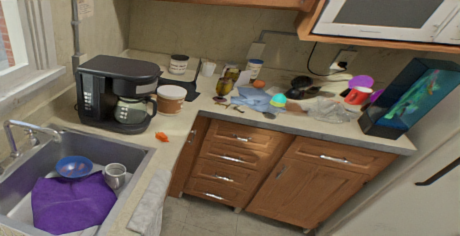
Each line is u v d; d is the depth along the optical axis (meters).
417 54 1.345
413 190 1.154
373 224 1.339
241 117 1.286
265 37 1.540
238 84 1.583
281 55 1.568
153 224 0.908
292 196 1.499
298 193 1.471
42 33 1.027
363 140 1.141
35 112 1.120
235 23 1.552
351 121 1.277
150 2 1.654
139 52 1.875
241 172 1.536
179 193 1.877
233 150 1.450
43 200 1.032
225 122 1.359
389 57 1.391
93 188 1.092
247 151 1.420
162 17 1.684
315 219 1.542
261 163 1.435
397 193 1.189
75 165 1.191
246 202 1.689
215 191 1.705
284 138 1.313
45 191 1.072
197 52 1.743
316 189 1.410
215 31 1.620
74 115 1.269
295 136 1.276
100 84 1.018
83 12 1.231
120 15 1.610
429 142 1.093
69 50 1.236
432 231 1.245
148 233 0.830
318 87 1.516
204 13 1.580
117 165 1.104
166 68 1.831
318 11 1.063
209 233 1.678
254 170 1.487
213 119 1.374
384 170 1.277
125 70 0.987
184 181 1.780
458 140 0.981
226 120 1.327
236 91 1.539
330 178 1.342
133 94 1.010
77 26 1.184
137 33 1.813
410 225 1.267
